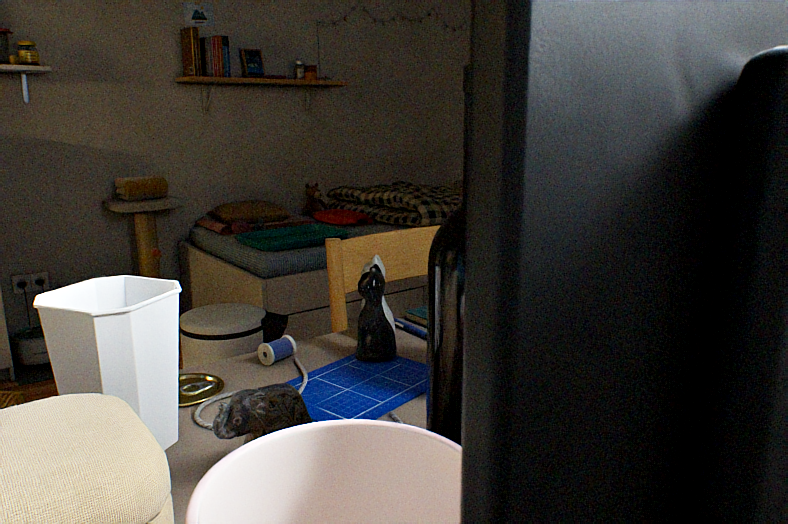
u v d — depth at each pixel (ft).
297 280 8.212
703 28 0.601
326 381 2.293
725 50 0.632
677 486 0.749
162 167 10.063
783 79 0.602
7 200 8.874
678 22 0.575
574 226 0.538
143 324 1.675
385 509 1.184
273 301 8.057
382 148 12.554
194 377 2.339
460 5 13.051
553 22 0.477
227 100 10.490
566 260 0.540
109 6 9.181
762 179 0.628
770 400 0.674
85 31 9.057
